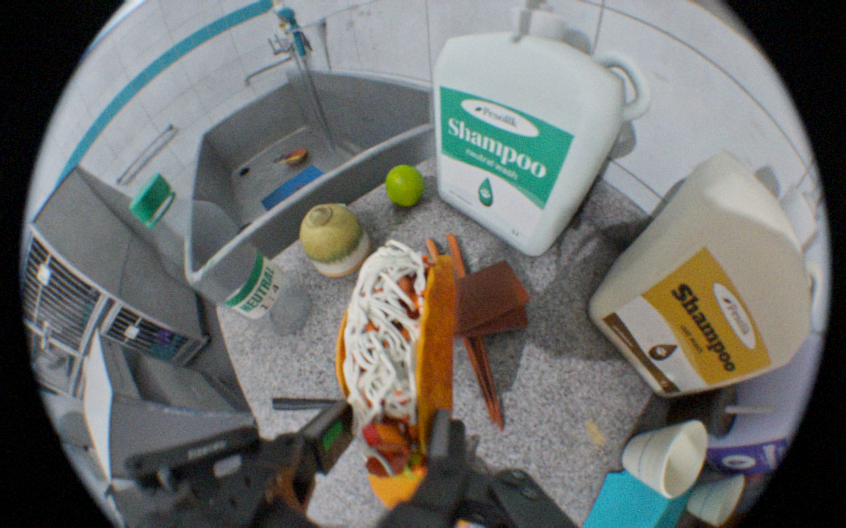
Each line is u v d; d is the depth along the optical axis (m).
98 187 0.364
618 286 0.185
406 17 0.285
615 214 0.266
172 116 0.590
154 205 0.082
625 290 0.174
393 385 0.082
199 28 0.347
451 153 0.253
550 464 0.168
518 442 0.185
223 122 0.839
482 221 0.302
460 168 0.261
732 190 0.056
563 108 0.127
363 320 0.090
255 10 0.486
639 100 0.110
